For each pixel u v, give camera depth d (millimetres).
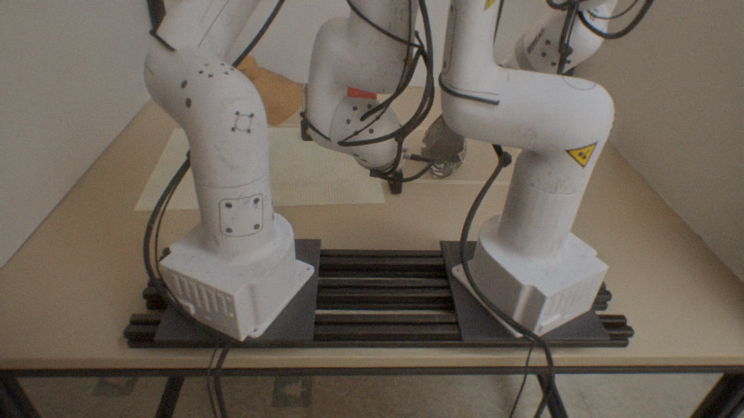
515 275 533
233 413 1411
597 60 1130
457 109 477
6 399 609
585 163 475
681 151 841
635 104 978
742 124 712
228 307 505
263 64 1234
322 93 587
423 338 576
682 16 844
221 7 513
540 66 629
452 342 575
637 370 620
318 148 976
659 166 900
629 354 587
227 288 496
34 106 717
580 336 561
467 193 867
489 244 576
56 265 665
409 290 617
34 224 722
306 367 596
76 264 668
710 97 776
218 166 459
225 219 497
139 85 1077
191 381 1491
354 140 593
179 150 942
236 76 442
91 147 879
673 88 865
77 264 668
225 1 513
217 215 496
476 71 455
